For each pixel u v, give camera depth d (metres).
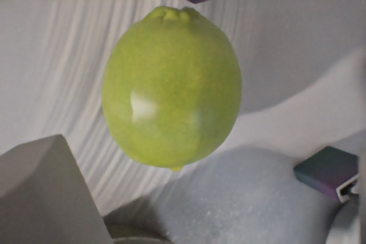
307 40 0.233
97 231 0.114
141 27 0.159
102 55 0.196
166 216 0.221
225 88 0.159
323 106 0.244
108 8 0.193
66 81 0.192
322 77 0.241
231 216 0.235
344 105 0.250
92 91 0.197
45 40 0.186
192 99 0.151
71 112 0.195
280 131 0.237
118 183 0.209
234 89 0.164
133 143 0.162
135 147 0.163
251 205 0.239
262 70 0.227
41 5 0.183
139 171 0.212
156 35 0.154
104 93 0.165
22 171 0.083
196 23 0.159
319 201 0.255
